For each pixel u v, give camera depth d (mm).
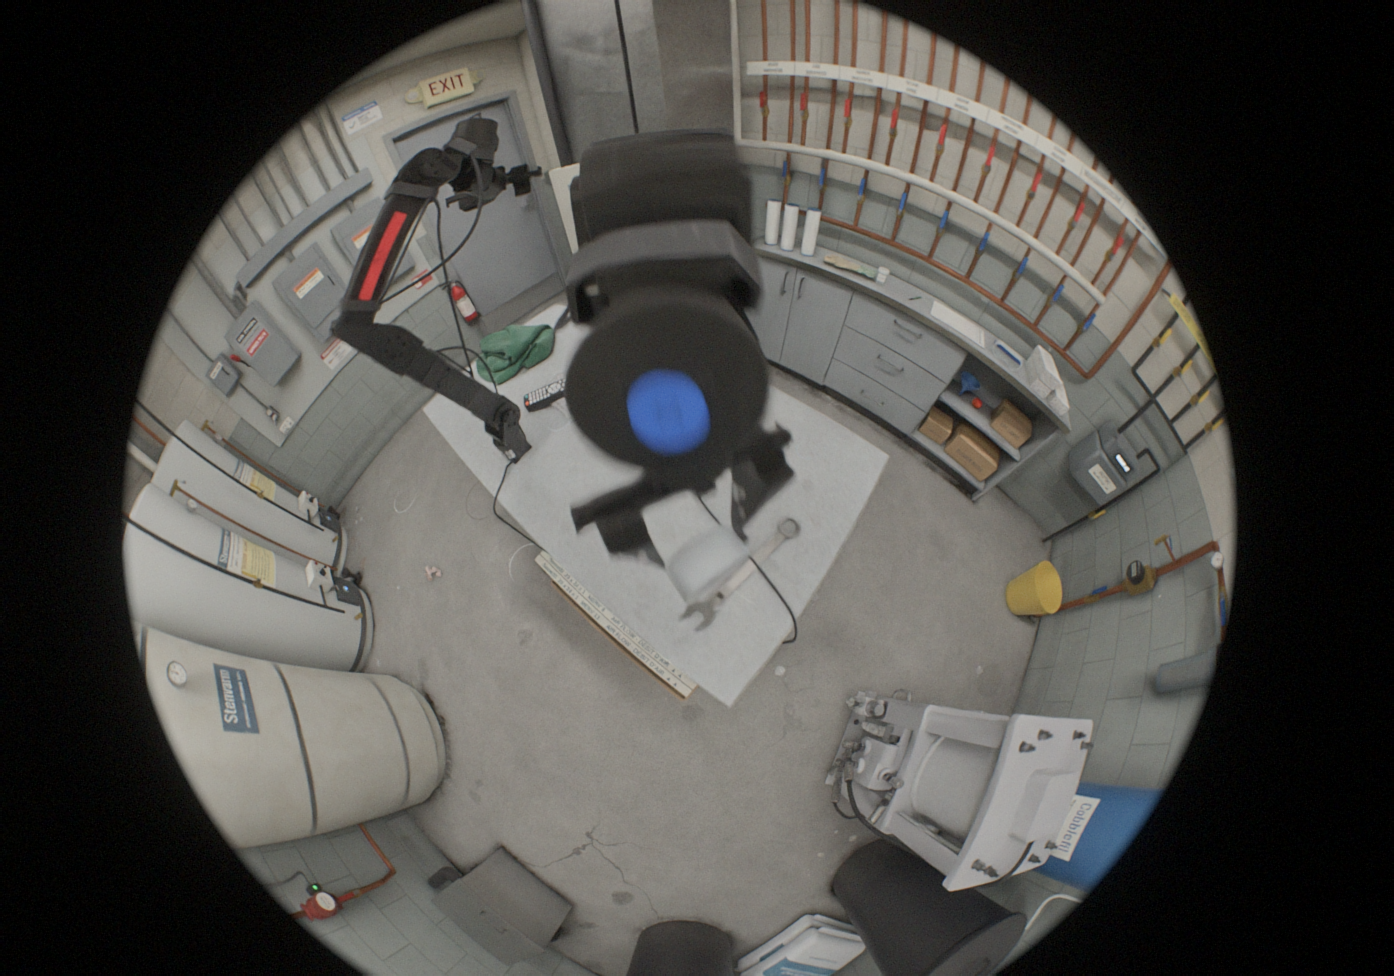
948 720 563
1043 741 294
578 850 894
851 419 1672
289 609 780
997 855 199
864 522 1420
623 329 73
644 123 571
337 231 638
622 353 78
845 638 1220
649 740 1118
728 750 1080
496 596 1403
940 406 1418
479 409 466
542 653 1286
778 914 678
